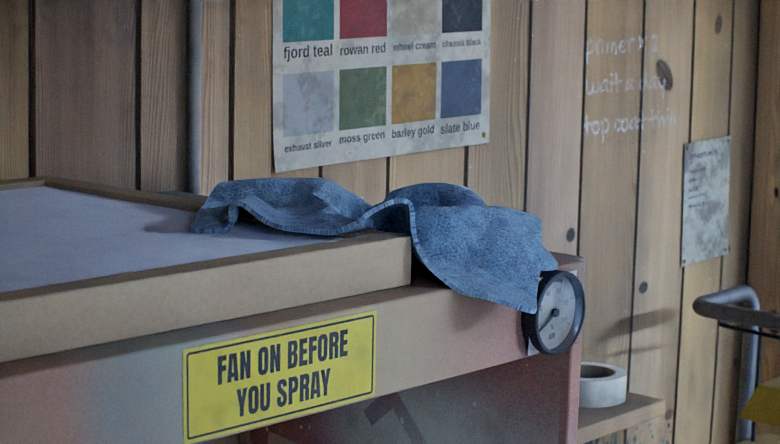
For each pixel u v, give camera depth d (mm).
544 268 1442
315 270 1286
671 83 2671
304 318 1239
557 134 2452
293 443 1788
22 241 1332
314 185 1476
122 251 1297
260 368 1207
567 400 1532
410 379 1337
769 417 2289
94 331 1129
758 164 2882
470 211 1430
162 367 1137
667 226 2712
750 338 2710
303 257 1274
